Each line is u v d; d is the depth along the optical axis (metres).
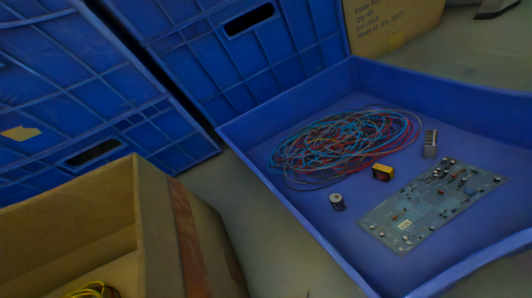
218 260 0.384
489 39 0.662
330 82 0.620
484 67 0.600
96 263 0.523
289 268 0.419
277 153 0.608
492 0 0.700
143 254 0.247
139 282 0.226
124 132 0.534
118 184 0.402
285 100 0.595
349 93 0.670
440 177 0.436
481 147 0.459
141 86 0.501
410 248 0.378
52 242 0.442
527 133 0.416
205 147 0.654
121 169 0.385
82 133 0.511
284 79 0.657
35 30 0.406
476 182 0.416
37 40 0.411
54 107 0.467
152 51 0.489
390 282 0.360
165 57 0.513
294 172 0.532
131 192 0.422
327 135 0.598
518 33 0.643
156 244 0.274
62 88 0.449
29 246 0.432
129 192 0.420
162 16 0.470
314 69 0.675
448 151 0.473
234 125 0.577
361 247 0.403
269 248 0.453
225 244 0.453
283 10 0.540
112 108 0.505
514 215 0.376
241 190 0.567
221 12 0.504
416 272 0.359
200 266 0.320
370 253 0.393
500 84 0.552
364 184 0.478
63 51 0.426
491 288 0.336
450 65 0.641
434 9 0.734
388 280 0.362
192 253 0.323
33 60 0.422
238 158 0.645
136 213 0.286
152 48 0.489
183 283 0.273
